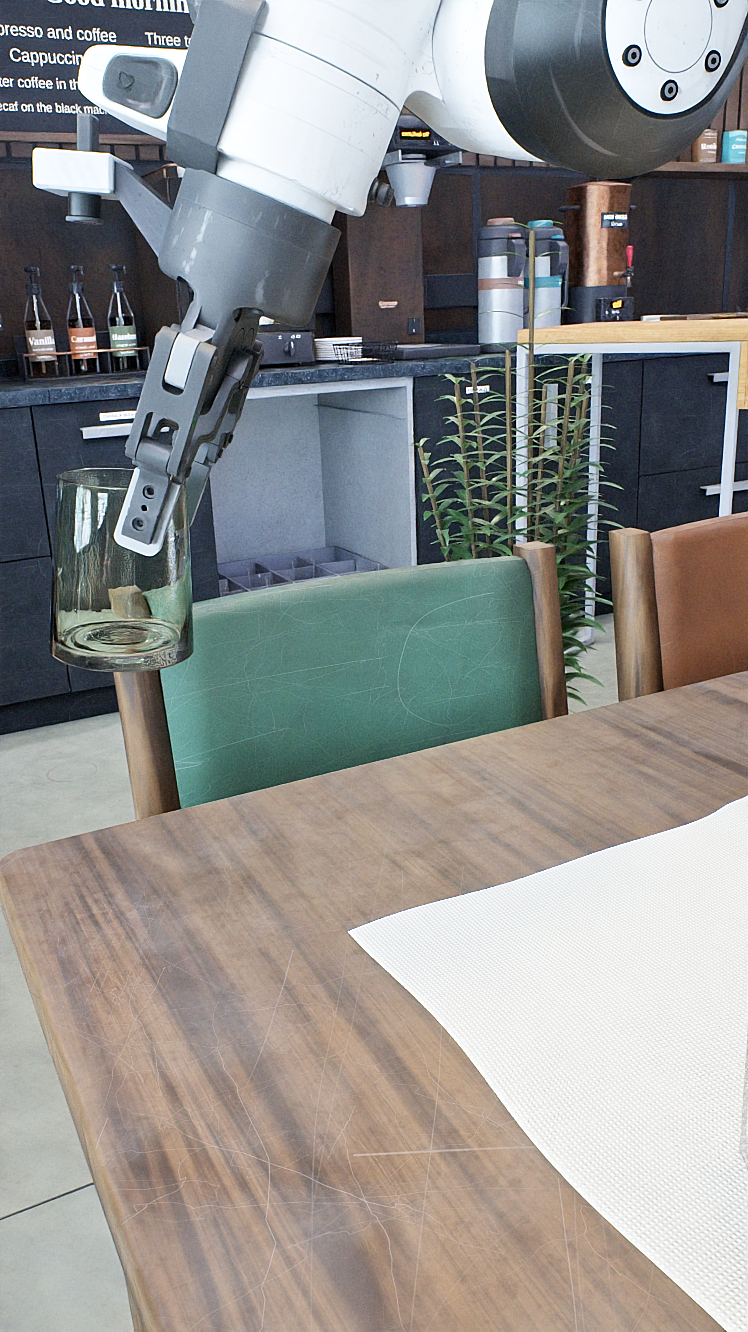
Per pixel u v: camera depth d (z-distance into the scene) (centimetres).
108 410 269.7
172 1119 43.8
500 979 51.8
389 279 342.7
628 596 96.0
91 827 233.3
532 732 81.2
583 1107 43.4
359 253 335.7
